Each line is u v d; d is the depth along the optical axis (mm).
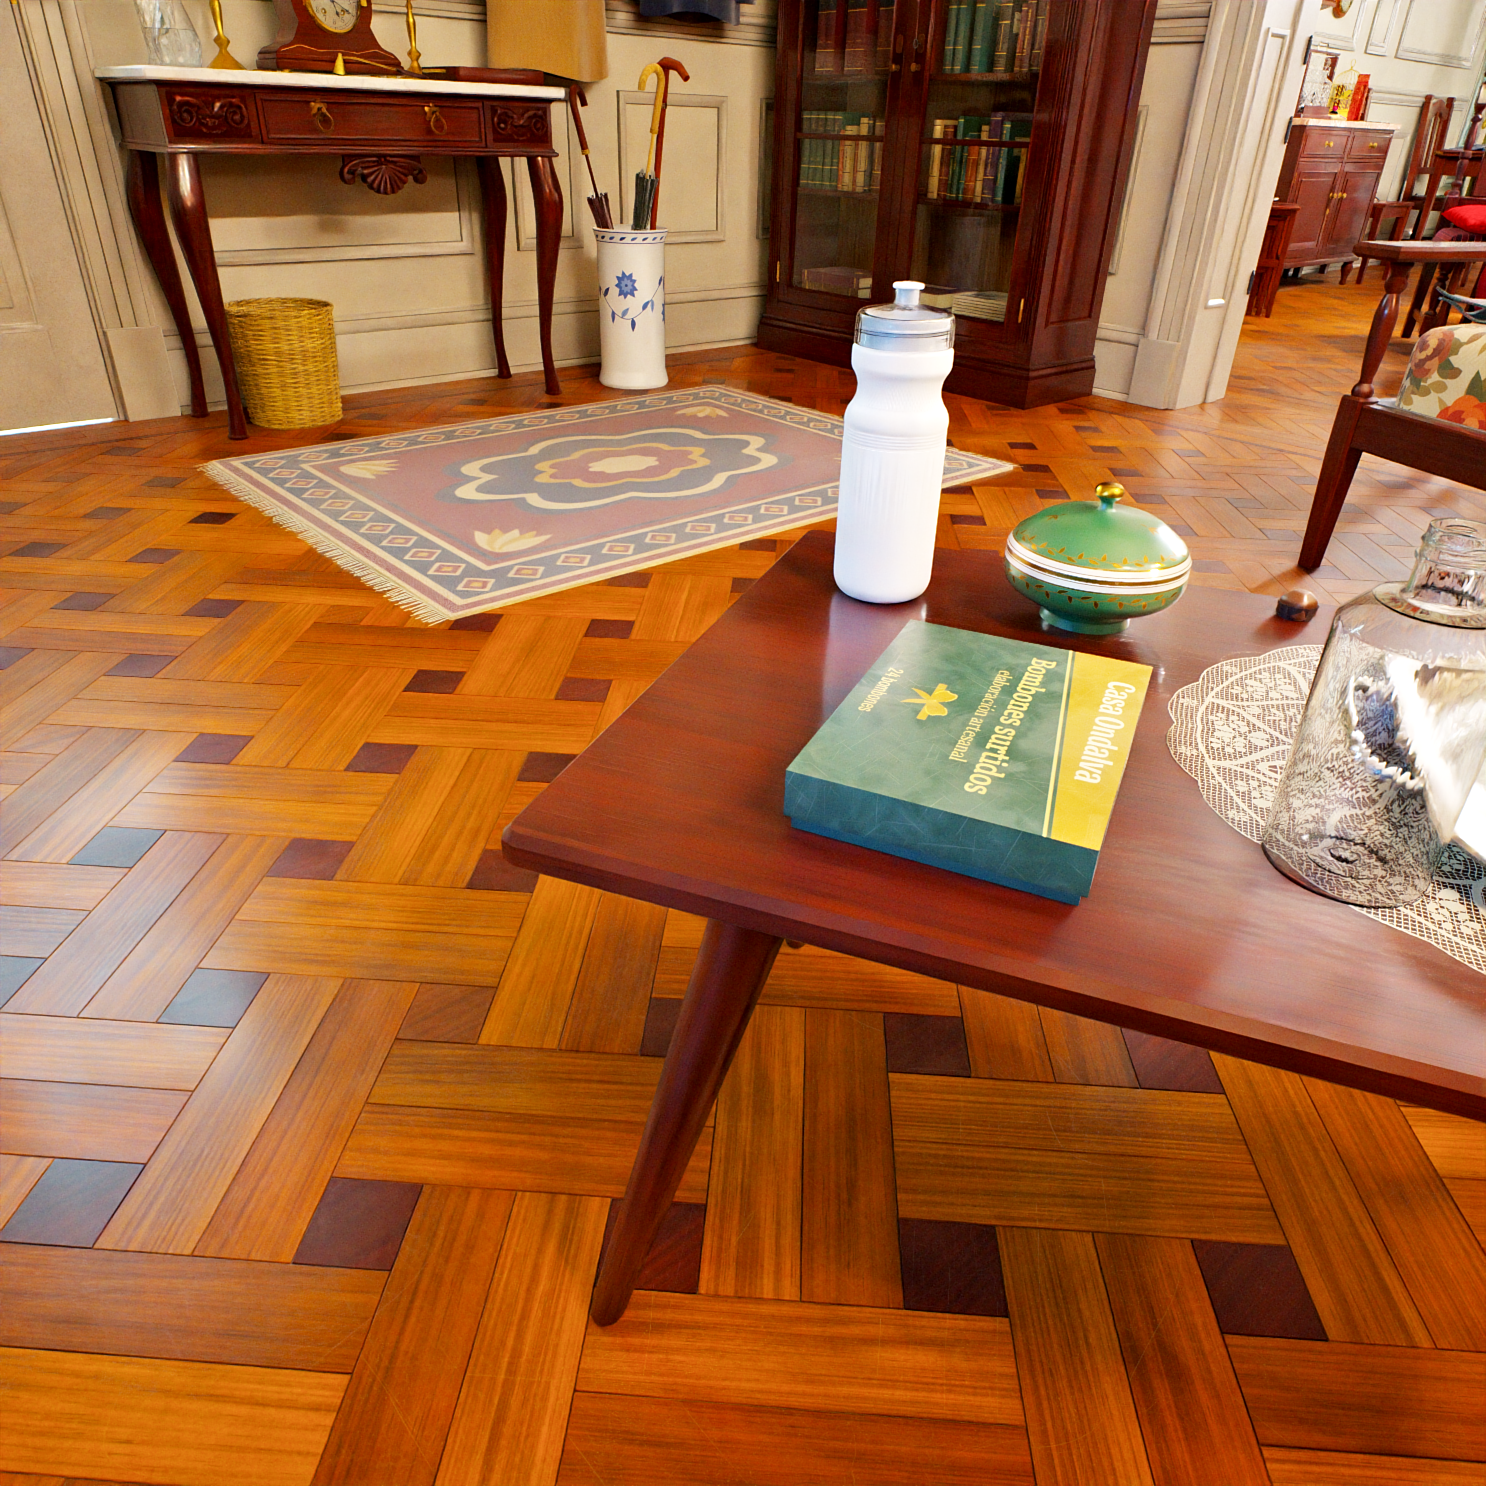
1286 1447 713
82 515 2246
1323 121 5593
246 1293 782
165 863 1223
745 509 2388
